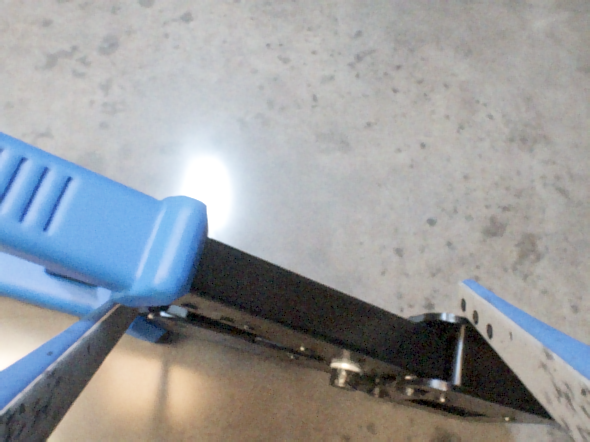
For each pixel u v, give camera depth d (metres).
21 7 0.225
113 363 0.173
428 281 0.197
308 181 0.208
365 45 0.239
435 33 0.247
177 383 0.173
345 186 0.209
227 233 0.195
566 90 0.243
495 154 0.223
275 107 0.220
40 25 0.222
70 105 0.209
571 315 0.199
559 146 0.229
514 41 0.251
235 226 0.197
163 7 0.234
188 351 0.177
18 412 0.077
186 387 0.172
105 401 0.168
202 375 0.174
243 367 0.177
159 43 0.226
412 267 0.199
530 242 0.209
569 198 0.219
